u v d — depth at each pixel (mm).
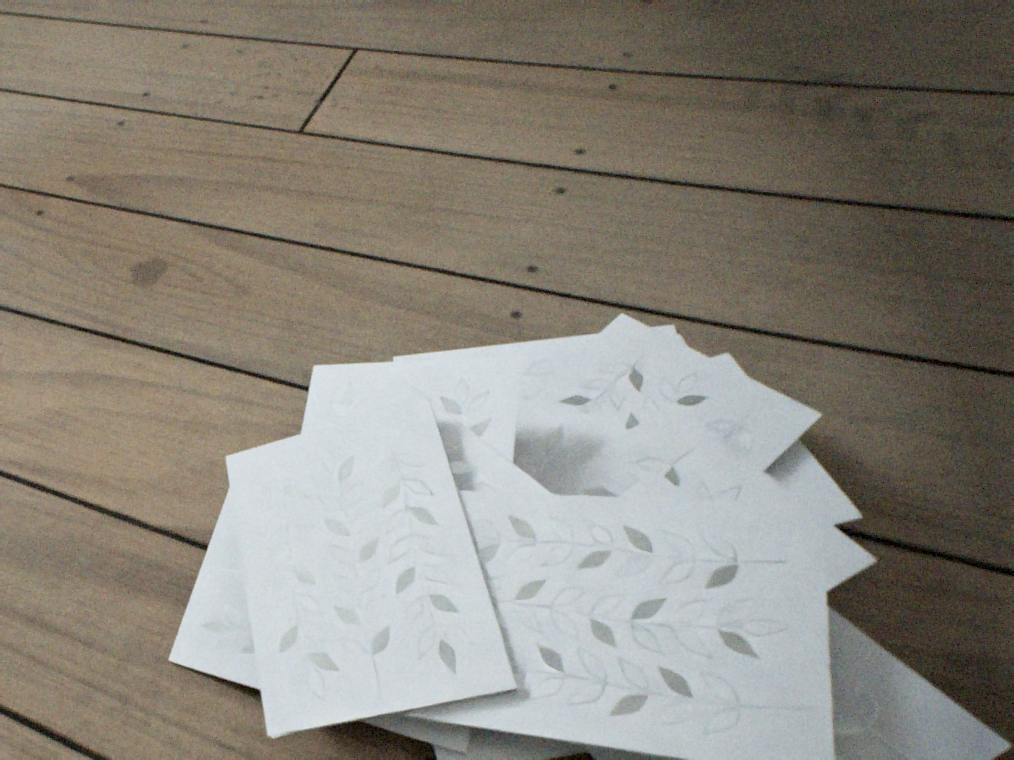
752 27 568
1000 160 463
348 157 562
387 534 338
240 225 539
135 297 516
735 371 368
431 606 319
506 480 338
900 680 272
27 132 645
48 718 367
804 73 532
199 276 517
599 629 296
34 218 580
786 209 469
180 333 491
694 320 436
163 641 379
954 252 433
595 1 618
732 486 332
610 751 294
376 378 384
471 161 539
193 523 413
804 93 521
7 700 375
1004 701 312
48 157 620
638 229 480
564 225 491
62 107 657
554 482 353
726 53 557
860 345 410
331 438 367
